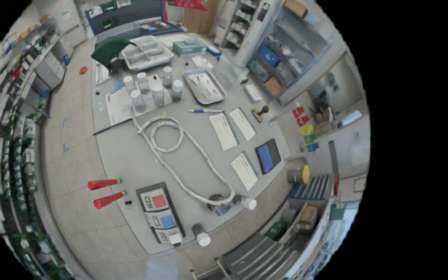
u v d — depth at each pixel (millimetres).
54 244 400
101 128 346
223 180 304
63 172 1083
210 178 317
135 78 415
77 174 1104
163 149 327
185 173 319
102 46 257
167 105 380
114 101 378
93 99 381
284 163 338
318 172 889
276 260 284
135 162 321
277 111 1564
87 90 1488
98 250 794
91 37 2316
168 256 876
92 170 1142
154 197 240
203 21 1826
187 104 385
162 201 238
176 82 308
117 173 308
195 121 368
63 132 1253
